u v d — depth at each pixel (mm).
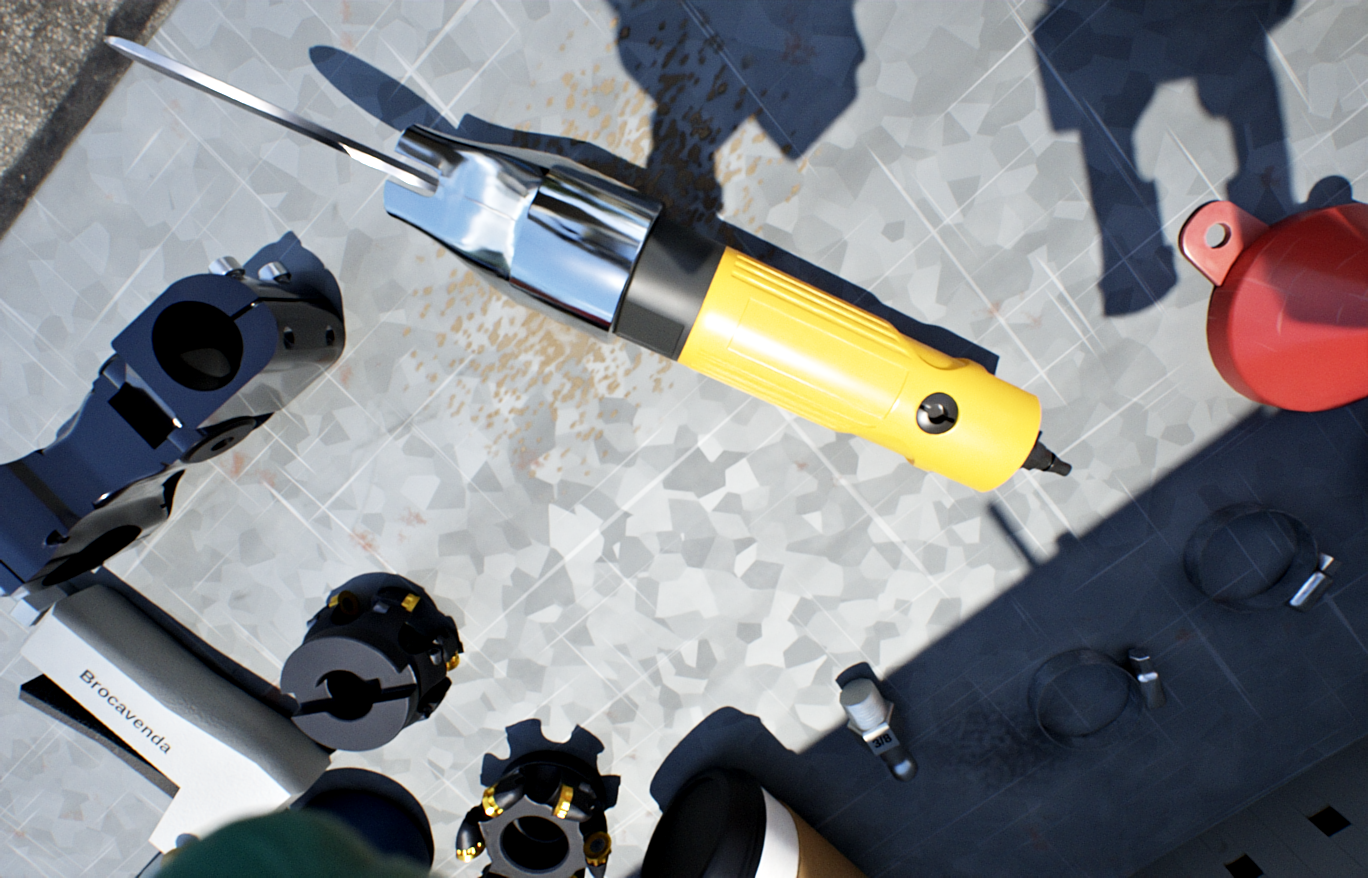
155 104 215
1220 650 248
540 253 169
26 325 235
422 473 243
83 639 239
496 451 240
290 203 221
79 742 281
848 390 185
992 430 188
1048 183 210
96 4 987
